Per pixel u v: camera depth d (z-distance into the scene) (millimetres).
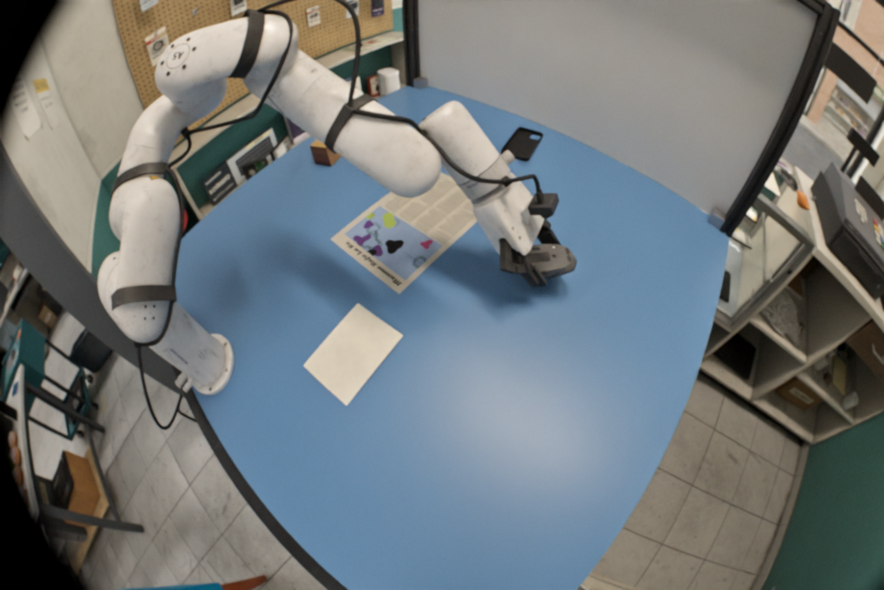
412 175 372
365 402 476
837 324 722
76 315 302
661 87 632
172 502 785
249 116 314
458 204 721
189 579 552
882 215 491
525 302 592
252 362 490
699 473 1102
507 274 624
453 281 610
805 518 690
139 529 565
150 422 991
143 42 466
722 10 385
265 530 871
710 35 452
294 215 692
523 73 845
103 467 681
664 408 484
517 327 564
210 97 274
